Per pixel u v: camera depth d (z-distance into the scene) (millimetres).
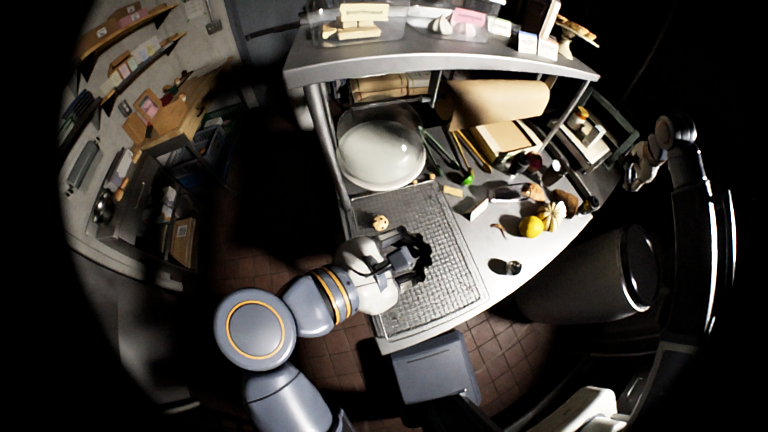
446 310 411
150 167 587
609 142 856
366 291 160
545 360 752
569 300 622
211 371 421
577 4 2172
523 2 1499
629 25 2200
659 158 164
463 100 382
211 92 1113
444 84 390
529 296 929
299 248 1240
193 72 1170
